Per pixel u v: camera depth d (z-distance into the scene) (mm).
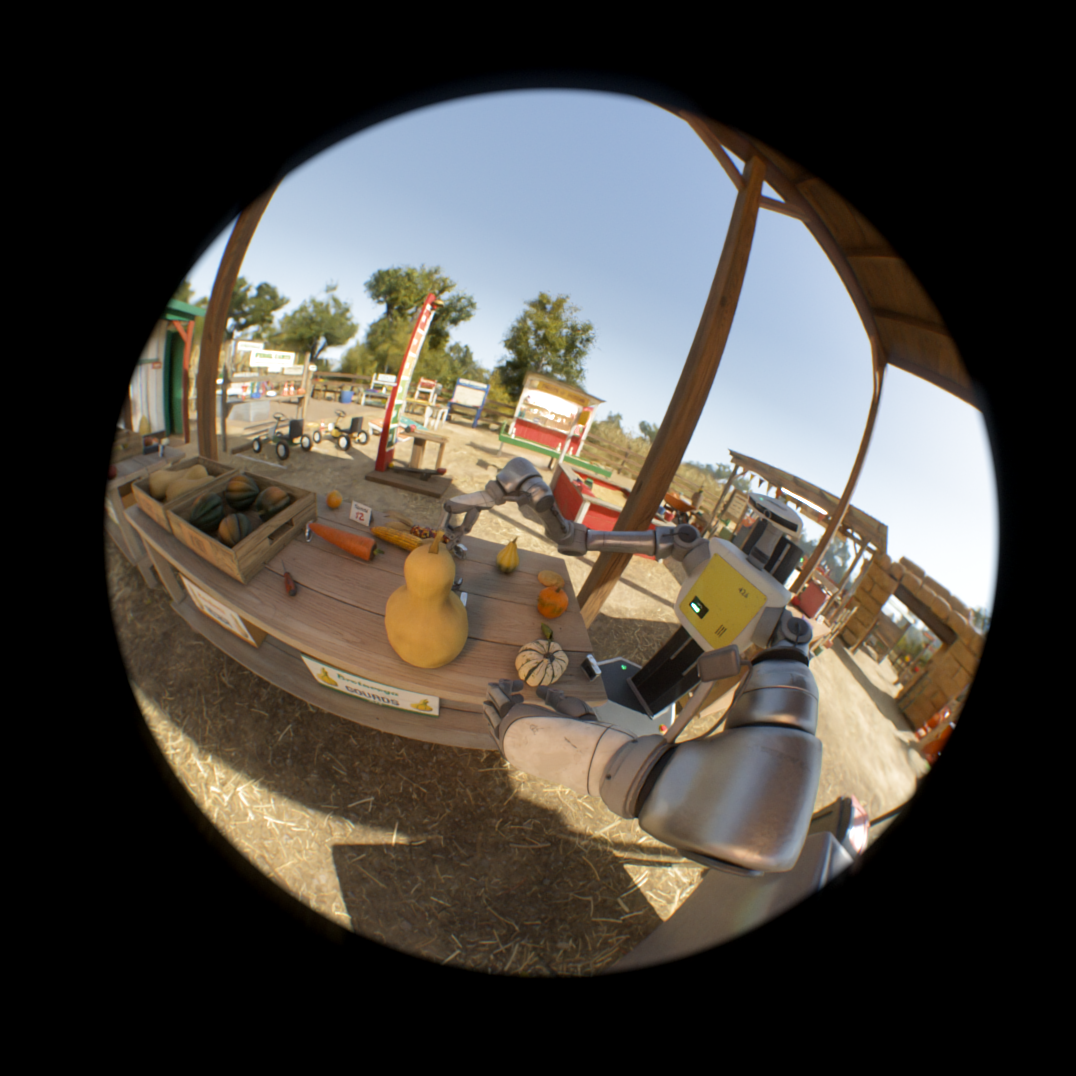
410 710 597
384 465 2474
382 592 490
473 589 635
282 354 1644
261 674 359
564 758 123
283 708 417
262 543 320
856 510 1742
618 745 119
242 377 1115
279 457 1790
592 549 823
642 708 891
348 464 2450
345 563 500
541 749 132
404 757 565
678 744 101
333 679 478
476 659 454
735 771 57
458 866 250
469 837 370
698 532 714
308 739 396
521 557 858
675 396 786
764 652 117
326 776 326
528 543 2424
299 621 307
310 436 2210
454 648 370
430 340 18408
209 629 276
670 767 83
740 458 4597
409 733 539
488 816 472
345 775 375
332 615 368
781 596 431
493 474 4016
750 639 484
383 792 399
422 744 650
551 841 421
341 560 500
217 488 284
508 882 233
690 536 705
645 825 60
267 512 381
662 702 832
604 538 795
